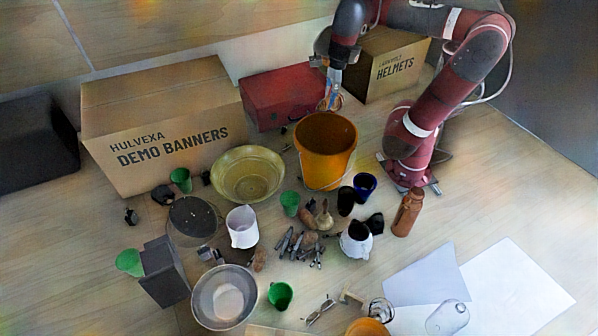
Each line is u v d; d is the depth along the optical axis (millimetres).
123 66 1584
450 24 947
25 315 1099
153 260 1004
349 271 1207
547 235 1310
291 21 1840
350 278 1189
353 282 1179
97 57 1494
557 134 1593
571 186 1476
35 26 1310
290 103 1640
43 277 1186
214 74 1429
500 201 1419
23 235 1298
